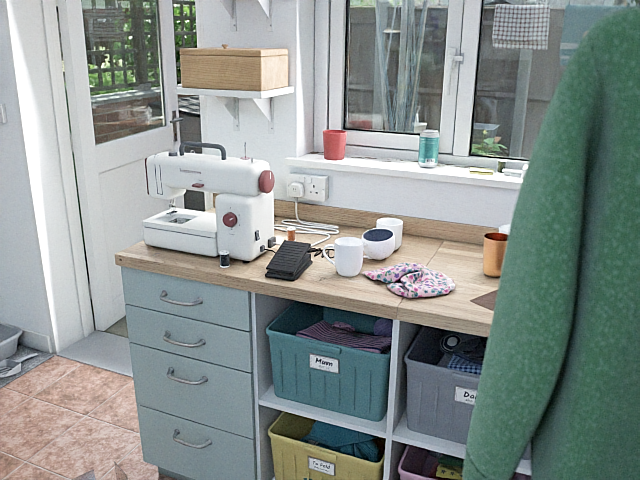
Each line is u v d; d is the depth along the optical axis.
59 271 2.938
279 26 2.009
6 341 2.871
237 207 1.707
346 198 2.106
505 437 0.687
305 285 1.620
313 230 2.045
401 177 2.003
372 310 1.533
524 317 0.635
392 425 1.659
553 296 0.606
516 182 1.832
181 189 1.882
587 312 0.607
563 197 0.584
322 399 1.771
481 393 0.723
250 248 1.740
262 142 2.169
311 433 2.008
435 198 1.979
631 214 0.559
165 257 1.804
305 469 1.877
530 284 0.622
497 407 0.689
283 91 1.986
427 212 2.005
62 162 2.843
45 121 2.727
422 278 1.636
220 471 1.961
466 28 1.911
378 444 2.092
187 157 1.793
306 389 1.781
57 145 2.814
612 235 0.573
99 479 2.159
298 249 1.719
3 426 2.430
